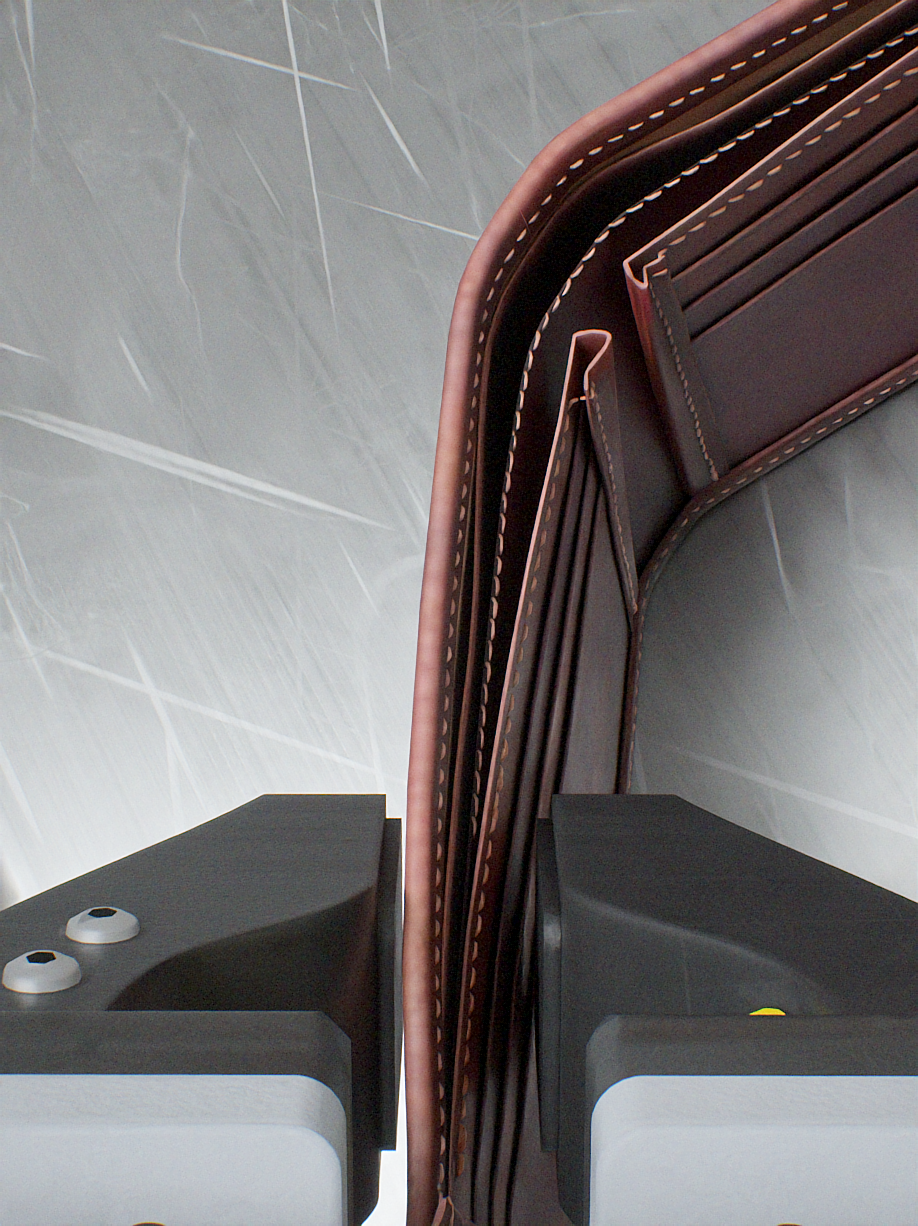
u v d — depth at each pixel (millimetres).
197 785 213
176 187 235
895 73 175
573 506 176
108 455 226
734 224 178
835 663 208
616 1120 92
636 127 171
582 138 169
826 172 179
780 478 215
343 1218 93
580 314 177
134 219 234
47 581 222
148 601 220
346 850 154
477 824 161
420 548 218
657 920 140
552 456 168
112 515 224
